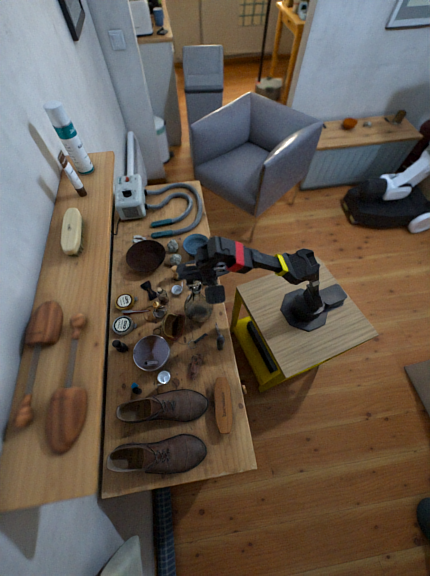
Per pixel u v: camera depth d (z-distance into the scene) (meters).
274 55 3.199
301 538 1.194
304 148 1.654
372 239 2.081
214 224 2.184
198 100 2.155
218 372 0.856
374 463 1.334
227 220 2.205
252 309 1.084
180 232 1.147
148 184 2.430
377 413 1.450
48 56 0.811
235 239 2.099
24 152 0.608
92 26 1.408
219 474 0.718
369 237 2.092
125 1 1.386
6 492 0.393
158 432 0.771
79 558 0.590
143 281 1.038
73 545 0.575
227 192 1.827
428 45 1.789
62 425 0.417
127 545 0.698
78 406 0.434
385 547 1.175
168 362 0.875
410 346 1.639
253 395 1.505
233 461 0.733
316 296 0.902
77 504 0.613
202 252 0.581
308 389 1.518
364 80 1.926
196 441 0.733
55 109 0.611
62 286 0.576
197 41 3.512
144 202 1.209
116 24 1.458
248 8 3.228
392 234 2.105
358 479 1.301
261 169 1.472
